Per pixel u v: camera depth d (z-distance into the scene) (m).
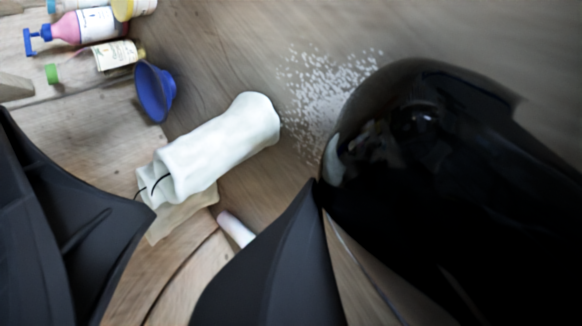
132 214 0.108
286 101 0.185
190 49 0.288
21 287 0.054
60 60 0.415
